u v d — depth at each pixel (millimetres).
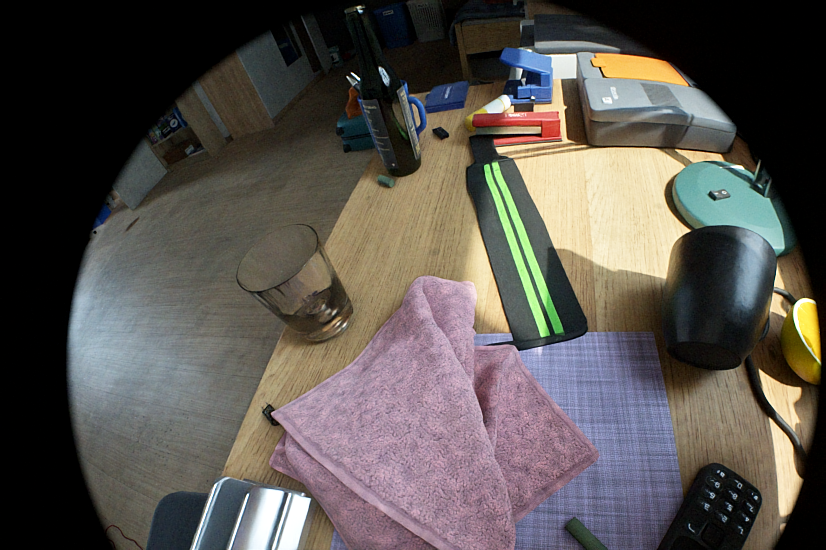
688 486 225
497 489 221
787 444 218
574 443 253
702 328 219
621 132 411
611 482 238
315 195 1946
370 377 282
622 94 407
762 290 204
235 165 2543
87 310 2064
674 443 240
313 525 268
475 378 295
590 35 594
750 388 246
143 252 2199
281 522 260
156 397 1414
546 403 273
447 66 2681
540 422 267
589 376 281
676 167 392
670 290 248
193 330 1580
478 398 272
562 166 432
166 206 2525
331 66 3410
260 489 241
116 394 1499
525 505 239
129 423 1377
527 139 470
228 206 2170
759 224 294
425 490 220
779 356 252
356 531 224
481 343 319
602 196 388
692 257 233
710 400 250
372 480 215
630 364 278
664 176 387
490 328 327
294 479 291
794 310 221
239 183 2324
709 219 316
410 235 420
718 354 227
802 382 235
